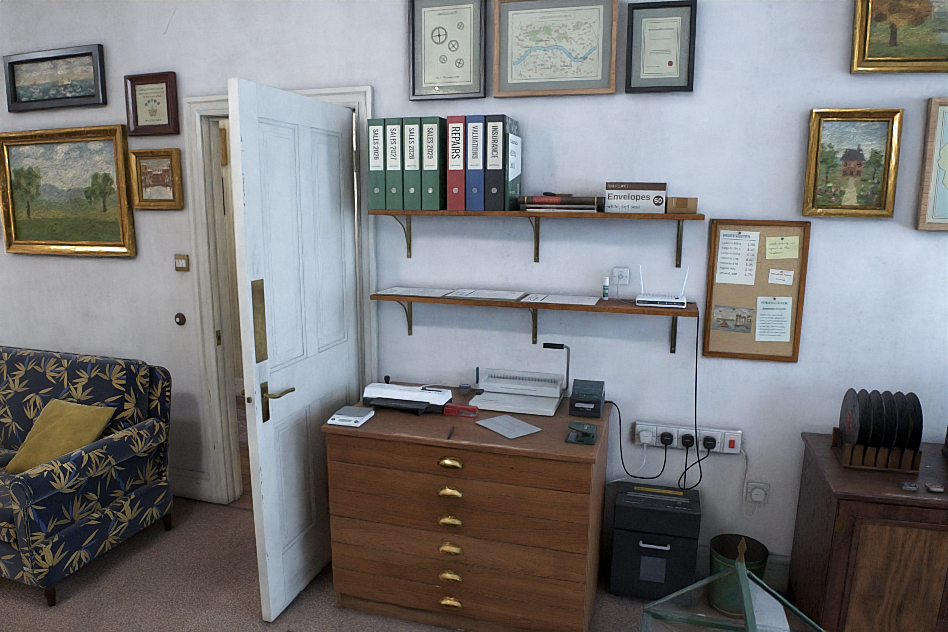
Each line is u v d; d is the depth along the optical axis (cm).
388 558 246.9
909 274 238.9
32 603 256.4
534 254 278.2
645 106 255.1
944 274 235.4
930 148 226.1
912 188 233.5
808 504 243.4
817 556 223.6
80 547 262.4
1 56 342.4
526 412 258.5
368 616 256.2
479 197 255.6
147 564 289.0
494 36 263.1
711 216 255.6
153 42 313.0
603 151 262.8
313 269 265.9
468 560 237.2
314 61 290.9
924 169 228.1
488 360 293.2
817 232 245.6
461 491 232.5
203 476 351.2
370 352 307.5
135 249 336.9
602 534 286.6
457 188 257.4
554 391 269.3
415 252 293.8
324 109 265.8
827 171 239.3
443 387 295.5
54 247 349.6
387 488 241.3
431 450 233.2
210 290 327.9
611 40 251.1
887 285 241.8
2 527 246.7
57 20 327.4
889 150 231.0
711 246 256.2
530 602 233.6
